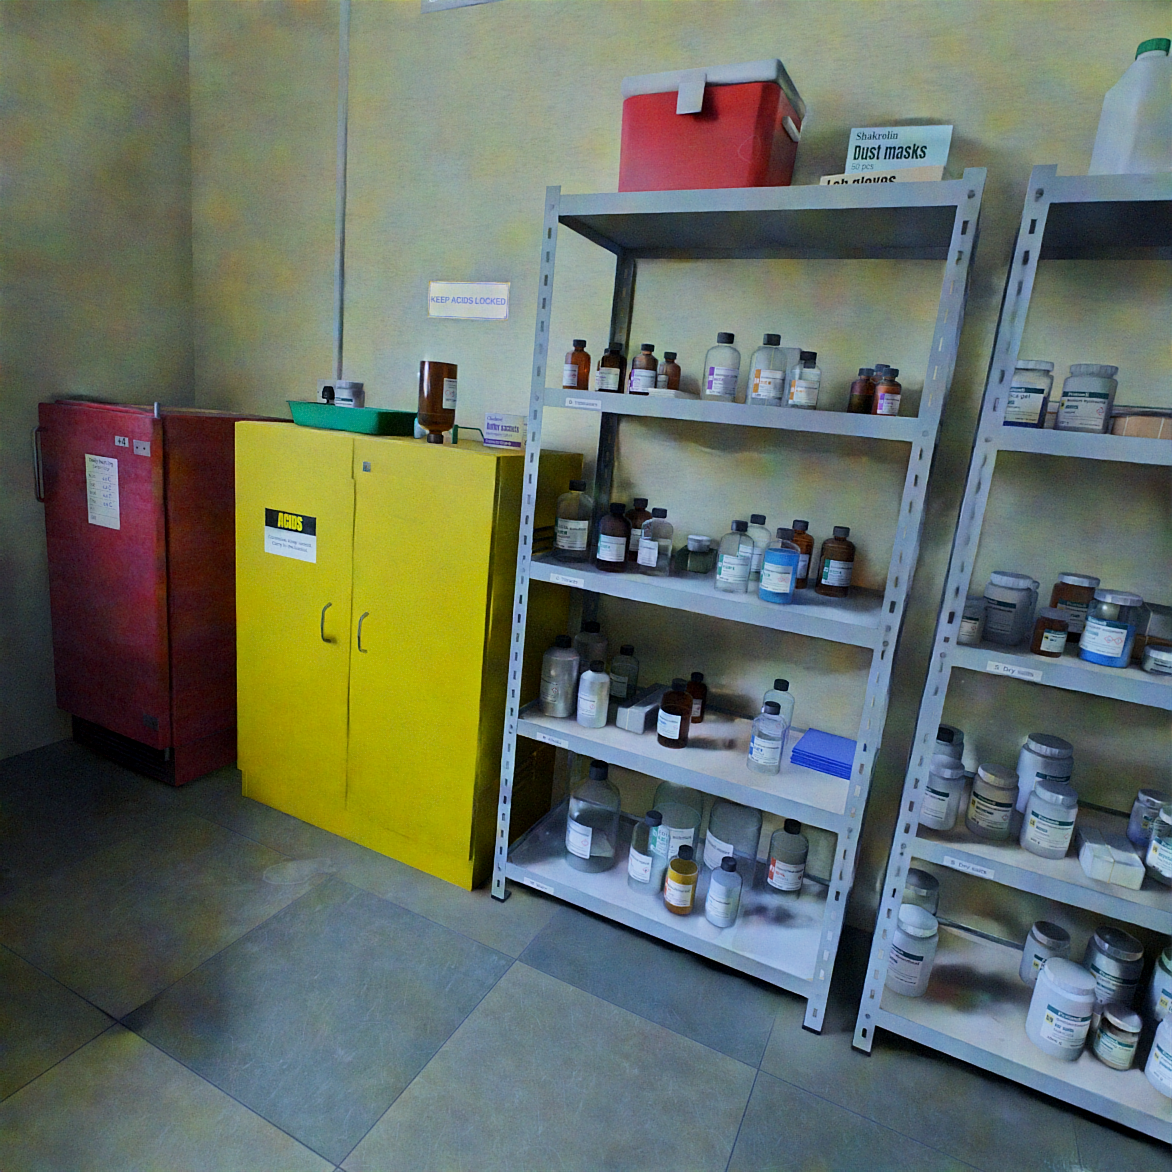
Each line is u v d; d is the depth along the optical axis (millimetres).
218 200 2706
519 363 2272
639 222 1770
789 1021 1730
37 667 2573
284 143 2535
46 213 2353
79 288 2477
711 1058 1609
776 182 1639
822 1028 1719
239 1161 1303
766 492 2007
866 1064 1632
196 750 2450
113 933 1798
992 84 1652
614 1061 1578
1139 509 1654
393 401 2502
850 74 1769
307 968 1748
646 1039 1641
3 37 2175
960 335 1753
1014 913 1897
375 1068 1507
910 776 1522
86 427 2243
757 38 1845
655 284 2052
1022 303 1315
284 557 2166
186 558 2292
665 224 1765
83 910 1864
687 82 1581
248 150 2608
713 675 2153
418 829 2100
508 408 2313
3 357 2319
